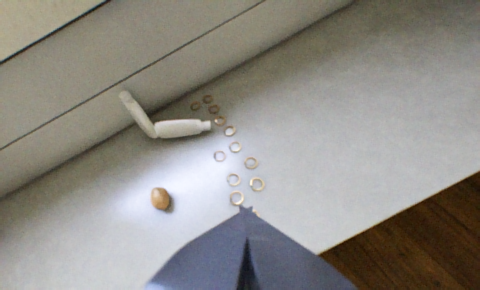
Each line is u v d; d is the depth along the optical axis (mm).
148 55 375
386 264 641
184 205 364
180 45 386
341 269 667
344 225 282
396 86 356
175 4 325
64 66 329
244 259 53
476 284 569
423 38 385
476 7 384
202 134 427
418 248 638
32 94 343
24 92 335
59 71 332
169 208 369
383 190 289
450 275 591
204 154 402
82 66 341
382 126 331
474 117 299
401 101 341
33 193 488
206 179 376
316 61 432
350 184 304
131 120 490
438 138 300
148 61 385
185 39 381
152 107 485
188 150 418
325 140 346
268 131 386
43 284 370
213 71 475
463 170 274
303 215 303
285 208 314
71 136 451
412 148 303
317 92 396
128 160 452
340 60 416
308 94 399
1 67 294
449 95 324
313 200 308
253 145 381
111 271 345
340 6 479
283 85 427
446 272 596
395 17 427
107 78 377
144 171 425
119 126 489
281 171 343
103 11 292
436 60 357
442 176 277
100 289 336
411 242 649
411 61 370
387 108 342
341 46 432
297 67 439
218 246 52
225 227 67
